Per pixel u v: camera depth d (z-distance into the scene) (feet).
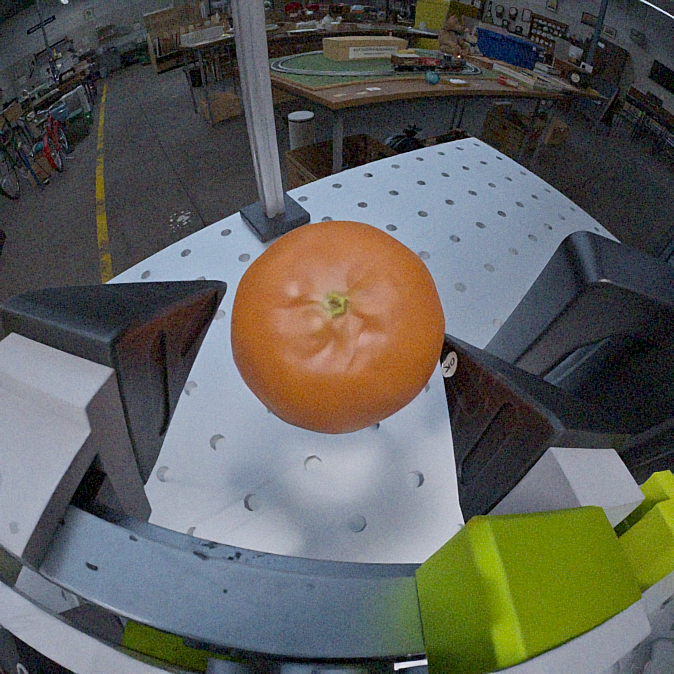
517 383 0.203
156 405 0.180
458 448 0.241
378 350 0.240
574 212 1.270
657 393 0.253
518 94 3.845
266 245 1.060
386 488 0.665
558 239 1.138
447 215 1.168
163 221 5.313
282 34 6.802
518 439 0.176
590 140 9.277
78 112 8.218
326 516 0.631
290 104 8.510
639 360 0.282
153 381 0.170
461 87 3.369
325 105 2.808
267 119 0.787
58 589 0.437
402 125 7.594
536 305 0.310
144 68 18.156
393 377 0.248
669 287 0.211
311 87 2.906
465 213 1.183
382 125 7.527
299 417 0.266
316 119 7.707
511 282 0.992
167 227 5.208
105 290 0.170
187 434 0.719
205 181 5.998
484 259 1.045
